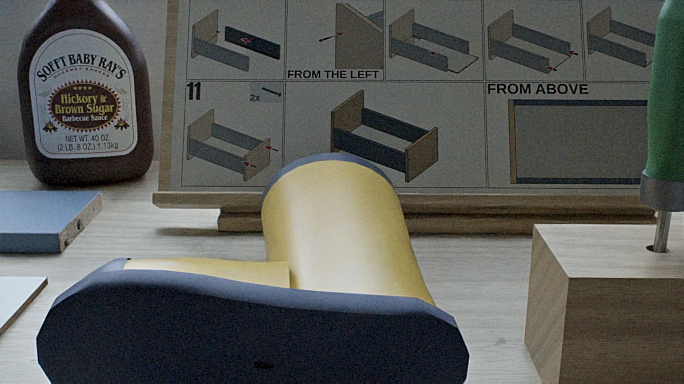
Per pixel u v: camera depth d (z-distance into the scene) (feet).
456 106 2.040
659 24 1.133
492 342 1.424
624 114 2.030
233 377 1.117
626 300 1.149
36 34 2.200
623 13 2.081
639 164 2.005
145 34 2.778
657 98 1.154
